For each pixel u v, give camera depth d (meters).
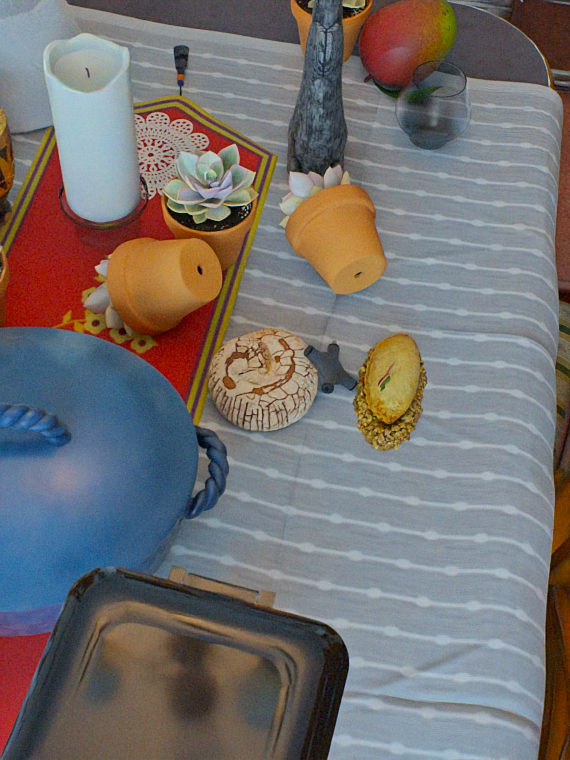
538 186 1.437
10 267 1.328
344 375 1.235
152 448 1.030
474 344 1.291
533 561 1.138
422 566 1.131
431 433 1.222
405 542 1.146
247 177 1.278
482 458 1.198
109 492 0.993
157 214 1.387
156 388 1.084
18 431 1.011
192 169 1.273
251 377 1.206
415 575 1.125
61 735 0.702
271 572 1.121
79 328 1.282
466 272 1.356
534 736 1.050
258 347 1.216
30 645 1.066
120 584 0.764
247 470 1.186
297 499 1.169
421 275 1.350
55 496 0.982
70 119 1.179
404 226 1.395
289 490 1.175
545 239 1.391
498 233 1.392
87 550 0.974
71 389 1.047
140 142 1.455
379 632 1.089
